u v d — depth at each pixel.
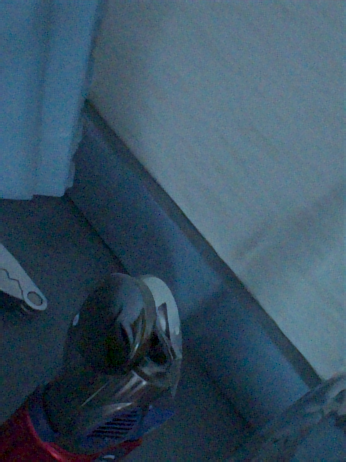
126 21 0.453
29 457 0.215
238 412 0.416
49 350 0.343
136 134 0.458
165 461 0.340
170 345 0.216
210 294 0.417
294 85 0.401
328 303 0.404
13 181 0.067
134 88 0.455
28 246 0.393
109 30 0.461
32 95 0.056
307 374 0.400
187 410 0.383
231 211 0.429
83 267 0.416
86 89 0.061
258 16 0.407
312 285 0.407
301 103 0.400
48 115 0.059
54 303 0.372
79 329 0.195
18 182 0.067
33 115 0.058
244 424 0.411
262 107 0.412
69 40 0.050
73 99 0.057
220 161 0.430
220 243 0.435
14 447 0.218
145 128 0.454
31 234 0.404
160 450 0.344
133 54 0.453
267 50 0.407
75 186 0.460
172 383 0.202
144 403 0.202
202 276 0.419
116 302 0.186
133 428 0.211
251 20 0.410
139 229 0.438
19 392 0.308
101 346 0.186
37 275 0.380
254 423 0.411
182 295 0.427
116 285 0.188
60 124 0.060
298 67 0.398
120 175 0.441
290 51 0.400
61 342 0.353
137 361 0.180
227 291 0.411
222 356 0.417
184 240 0.422
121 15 0.455
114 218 0.446
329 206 0.398
